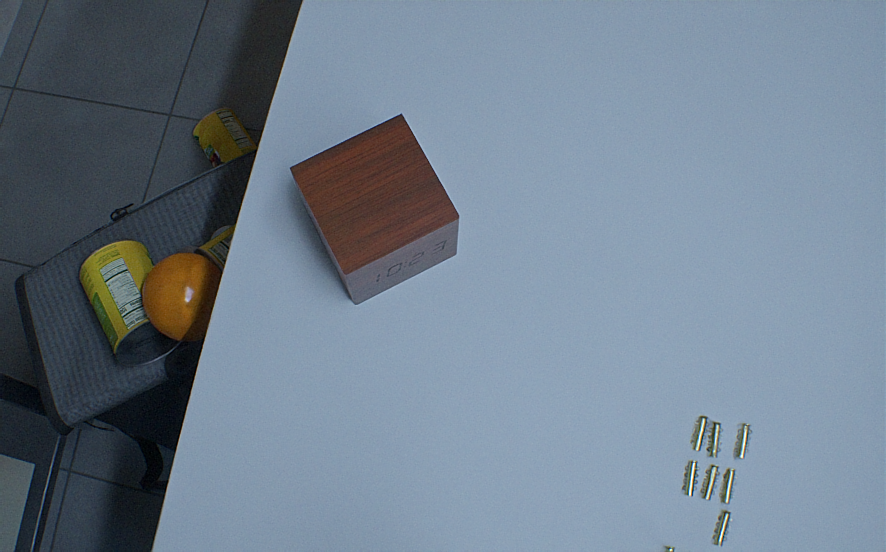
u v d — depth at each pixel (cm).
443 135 76.6
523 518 68.4
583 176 75.6
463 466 69.4
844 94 77.8
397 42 78.9
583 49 78.7
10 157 158.5
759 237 74.3
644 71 78.2
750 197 75.2
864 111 77.4
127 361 94.1
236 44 164.3
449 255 72.9
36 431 133.8
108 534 141.3
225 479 69.1
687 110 77.3
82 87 162.2
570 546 67.8
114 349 91.9
